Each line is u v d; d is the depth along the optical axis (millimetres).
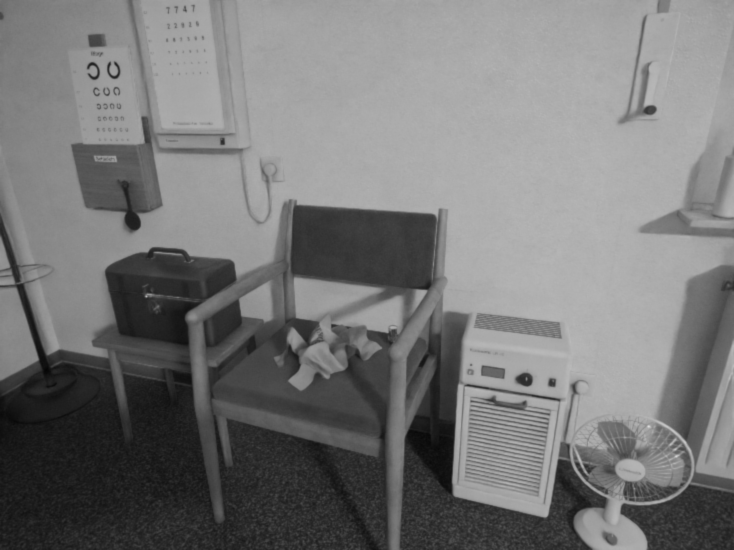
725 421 1274
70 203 1919
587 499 1445
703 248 1261
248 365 1306
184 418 1852
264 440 1723
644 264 1321
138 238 1870
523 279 1443
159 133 1563
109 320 2089
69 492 1510
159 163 1714
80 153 1713
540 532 1339
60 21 1636
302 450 1671
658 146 1212
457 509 1419
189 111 1507
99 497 1489
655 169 1232
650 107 1125
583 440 1570
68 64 1688
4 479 1568
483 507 1424
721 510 1398
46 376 1940
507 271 1450
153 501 1470
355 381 1222
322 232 1488
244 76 1496
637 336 1396
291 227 1541
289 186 1582
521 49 1233
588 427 1548
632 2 1127
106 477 1568
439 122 1360
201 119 1503
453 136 1362
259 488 1511
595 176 1282
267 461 1623
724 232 1233
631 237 1307
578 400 1497
